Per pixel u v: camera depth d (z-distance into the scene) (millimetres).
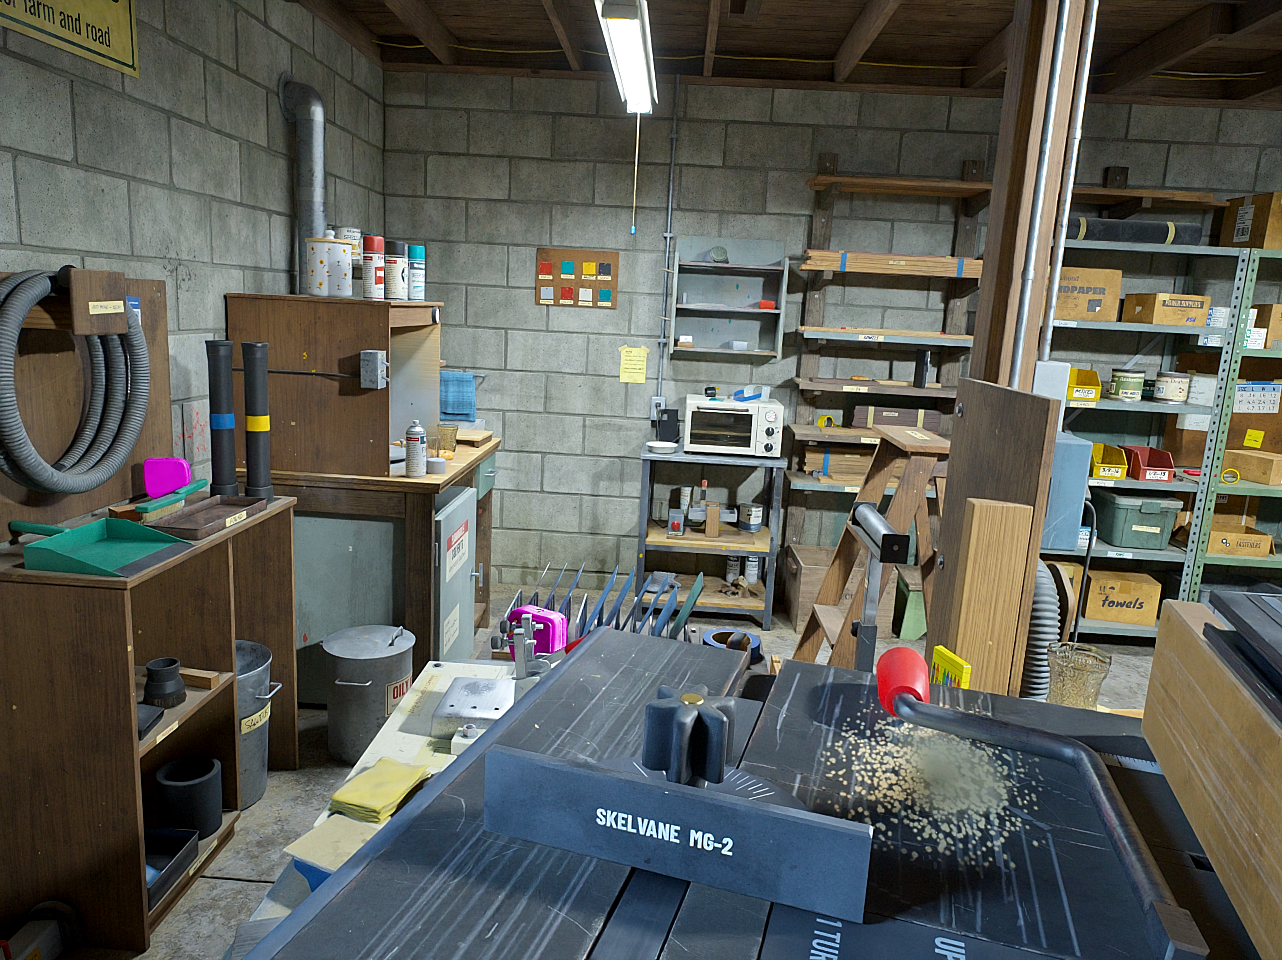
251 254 3001
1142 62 3706
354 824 859
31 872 1931
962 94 4063
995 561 1330
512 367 4396
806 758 359
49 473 1871
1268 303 4164
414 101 4183
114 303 1972
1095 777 336
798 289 4257
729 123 4137
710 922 260
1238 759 285
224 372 2420
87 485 1986
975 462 1576
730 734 299
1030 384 1612
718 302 4261
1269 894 253
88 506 2206
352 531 2988
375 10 3856
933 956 251
